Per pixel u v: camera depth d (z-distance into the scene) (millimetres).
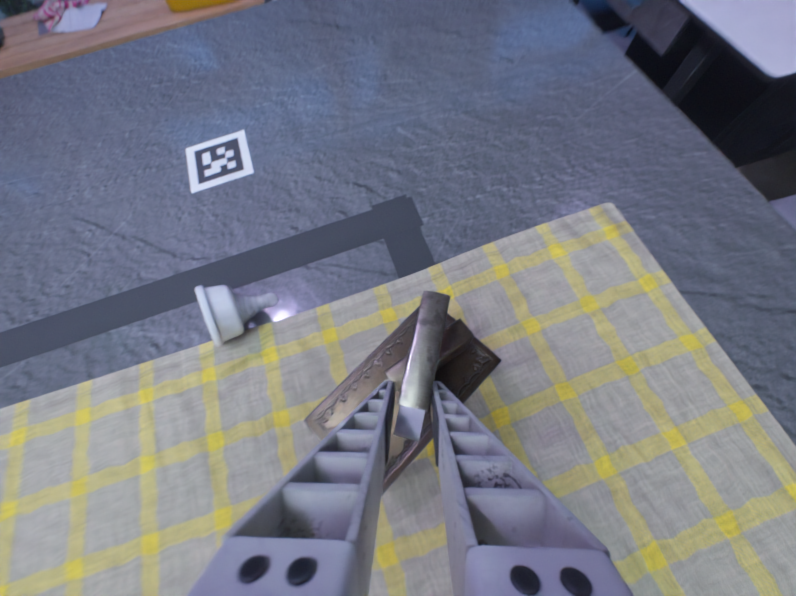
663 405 226
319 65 394
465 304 264
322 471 84
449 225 295
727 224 274
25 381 270
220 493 226
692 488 207
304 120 360
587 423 225
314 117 361
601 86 345
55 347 279
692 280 258
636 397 229
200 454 237
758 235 268
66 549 221
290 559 51
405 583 200
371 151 336
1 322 293
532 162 314
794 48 564
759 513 199
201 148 356
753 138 1108
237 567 50
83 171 357
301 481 78
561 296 261
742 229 271
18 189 354
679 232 275
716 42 653
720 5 621
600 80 348
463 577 56
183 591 207
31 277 309
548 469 216
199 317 279
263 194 325
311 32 420
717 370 231
